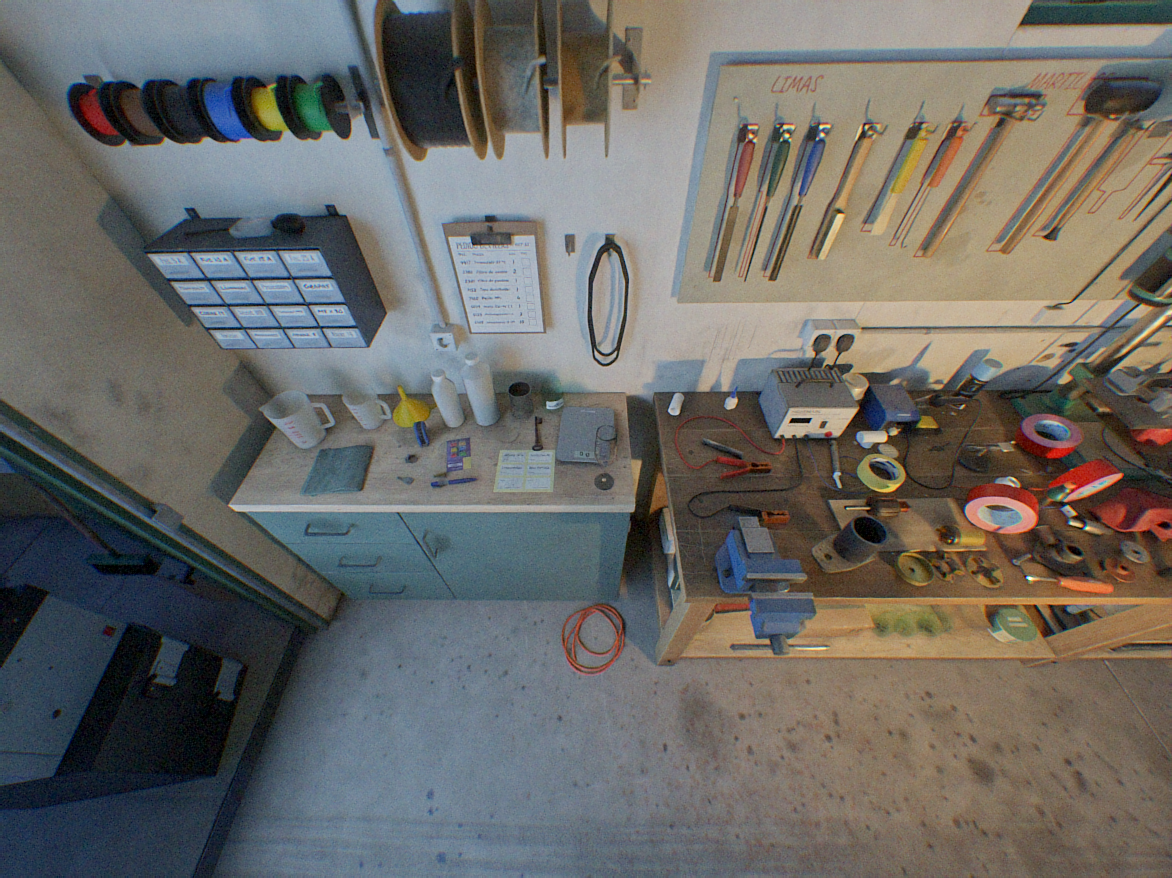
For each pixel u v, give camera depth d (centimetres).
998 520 107.6
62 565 204.1
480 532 131.8
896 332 123.0
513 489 120.4
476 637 179.4
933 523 110.0
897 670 167.9
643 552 202.5
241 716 162.4
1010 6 73.1
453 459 127.8
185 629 183.7
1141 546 105.4
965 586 100.1
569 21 75.6
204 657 152.9
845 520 111.1
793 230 97.1
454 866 134.7
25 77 82.1
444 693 166.2
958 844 135.3
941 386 141.6
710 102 84.3
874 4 73.3
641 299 118.3
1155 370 135.0
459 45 63.6
